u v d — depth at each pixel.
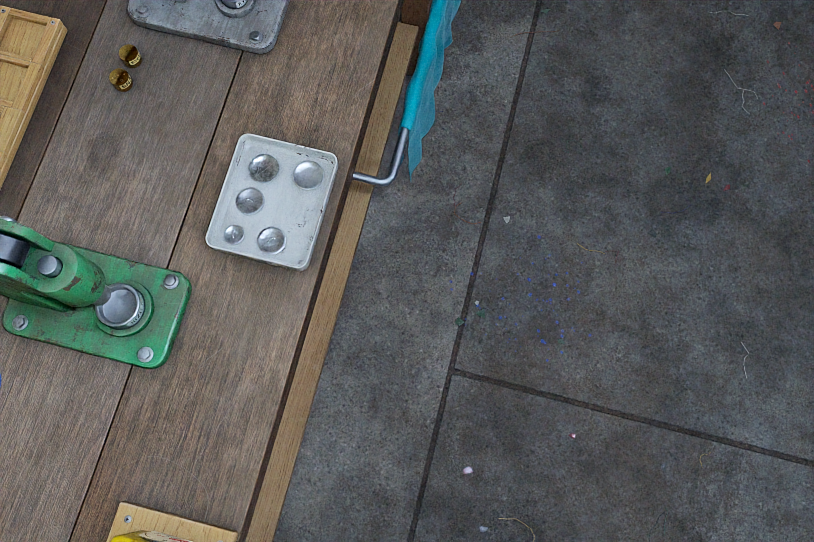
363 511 1.571
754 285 1.691
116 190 0.908
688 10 1.879
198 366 0.851
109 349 0.839
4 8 0.948
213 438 0.830
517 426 1.613
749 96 1.815
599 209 1.743
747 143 1.783
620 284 1.695
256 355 0.854
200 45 0.960
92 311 0.850
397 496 1.578
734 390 1.630
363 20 0.968
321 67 0.950
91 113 0.936
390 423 1.618
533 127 1.799
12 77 0.934
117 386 0.846
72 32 0.966
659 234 1.725
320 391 1.637
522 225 1.734
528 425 1.614
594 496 1.574
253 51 0.949
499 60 1.848
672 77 1.831
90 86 0.946
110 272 0.862
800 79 1.825
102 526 0.806
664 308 1.679
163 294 0.855
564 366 1.647
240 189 0.903
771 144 1.781
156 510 0.798
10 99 0.926
